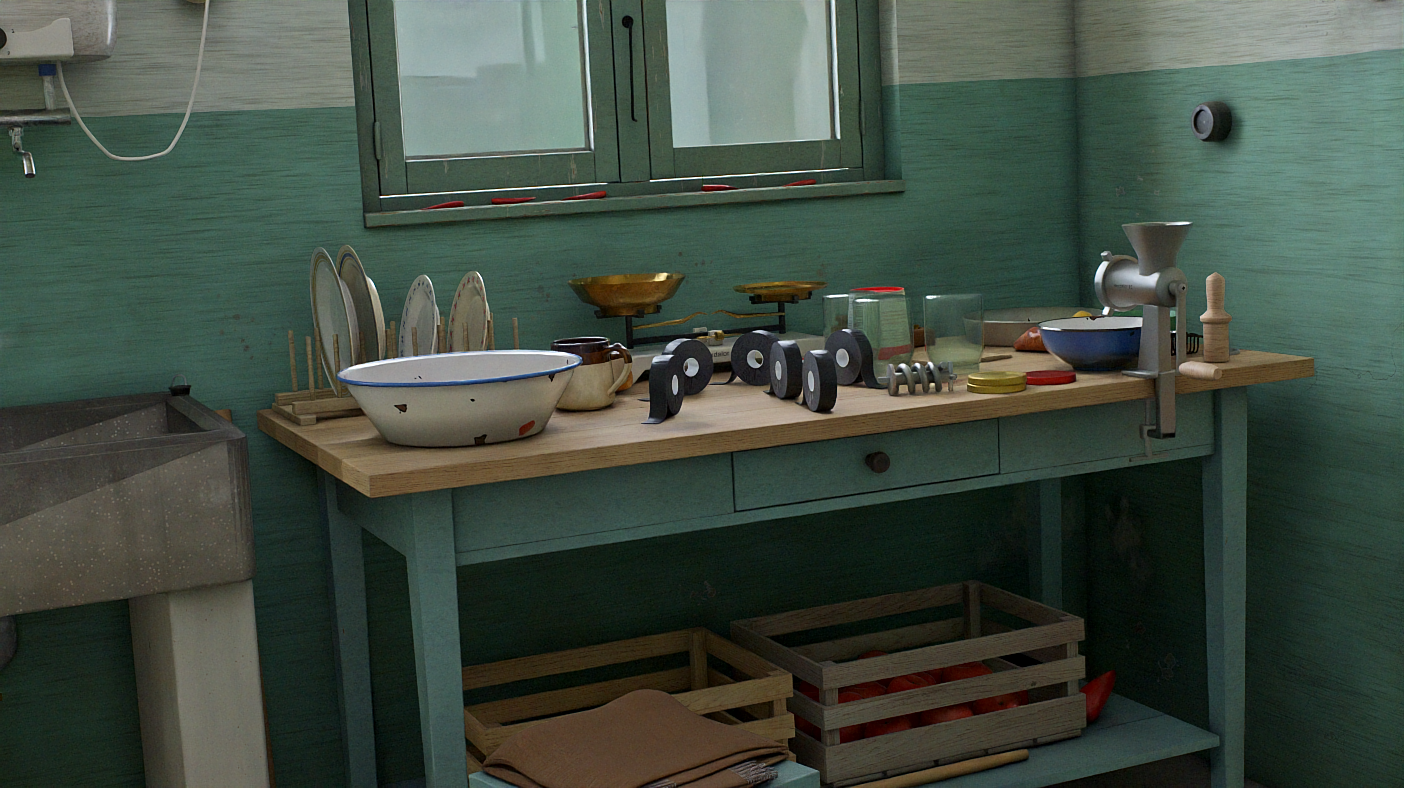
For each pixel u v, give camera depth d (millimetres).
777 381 2668
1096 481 3513
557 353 2564
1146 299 2670
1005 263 3420
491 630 3061
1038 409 2610
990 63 3361
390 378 2563
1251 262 3057
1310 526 2993
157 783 2686
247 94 2802
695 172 3199
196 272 2797
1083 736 2952
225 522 2349
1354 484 2893
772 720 2691
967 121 3353
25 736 2760
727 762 2105
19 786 2764
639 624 3176
